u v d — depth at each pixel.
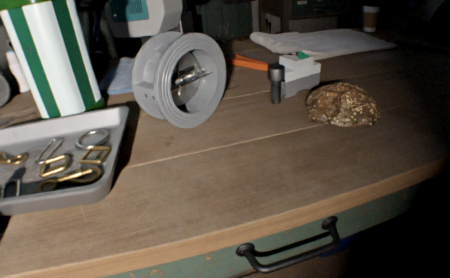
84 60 0.470
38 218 0.285
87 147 0.392
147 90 0.366
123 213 0.286
